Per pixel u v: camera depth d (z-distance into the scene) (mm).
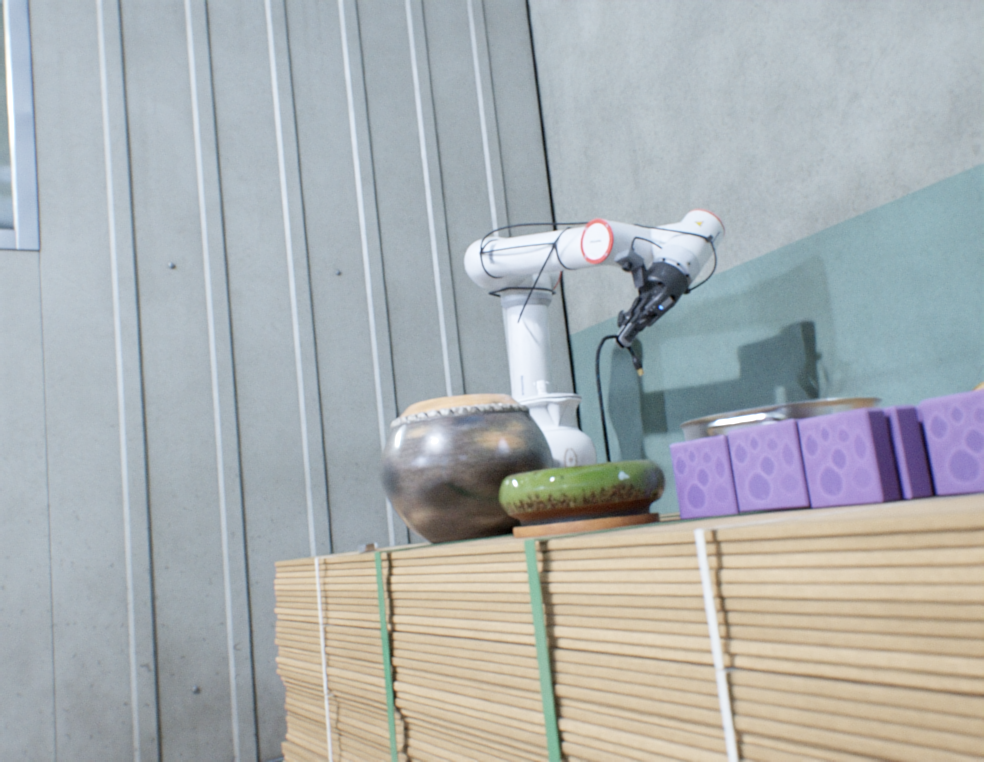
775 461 861
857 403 1110
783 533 535
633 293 2303
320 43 2327
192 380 2017
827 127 1782
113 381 1938
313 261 2206
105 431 1913
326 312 2197
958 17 1549
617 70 2344
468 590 859
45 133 1967
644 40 2250
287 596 1340
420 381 2284
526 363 2000
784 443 854
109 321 1957
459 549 880
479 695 839
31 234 1912
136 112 2069
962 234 1548
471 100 2521
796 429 847
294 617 1308
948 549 450
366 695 1061
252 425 2061
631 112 2298
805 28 1824
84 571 1846
